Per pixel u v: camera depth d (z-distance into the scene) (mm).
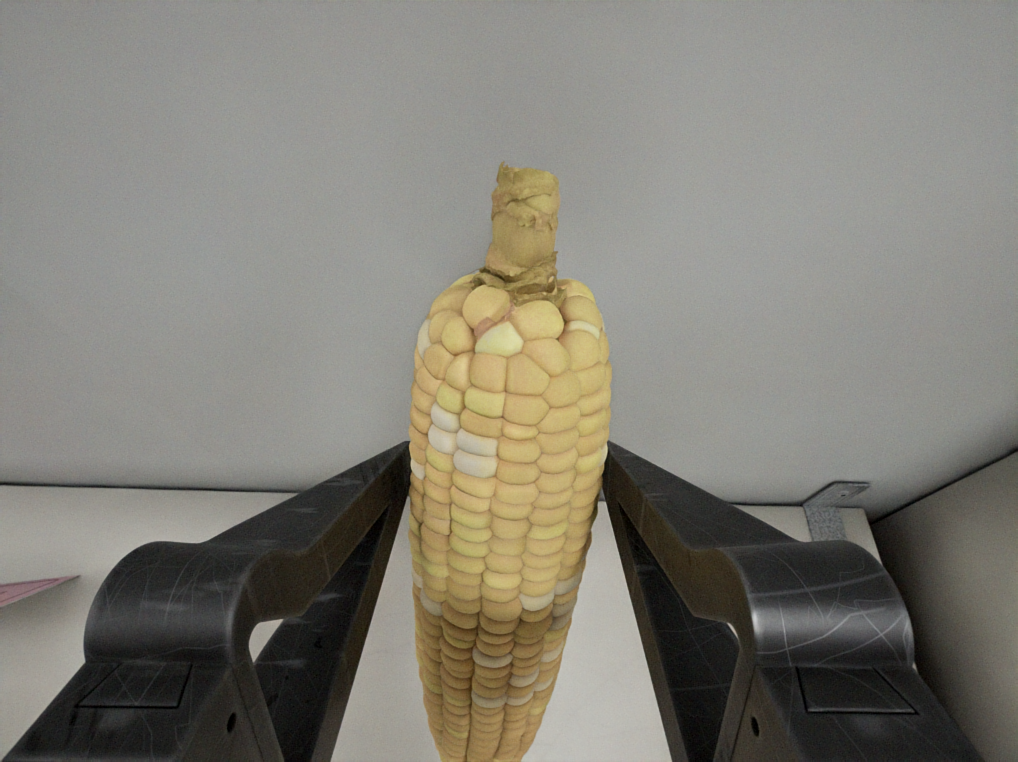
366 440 290
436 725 158
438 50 116
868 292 178
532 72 120
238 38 115
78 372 238
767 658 65
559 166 140
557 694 297
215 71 122
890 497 340
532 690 144
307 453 308
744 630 67
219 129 134
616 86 122
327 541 93
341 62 119
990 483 287
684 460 300
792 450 285
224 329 207
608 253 166
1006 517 277
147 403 261
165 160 142
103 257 175
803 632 65
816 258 165
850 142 132
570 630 314
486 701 138
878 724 58
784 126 129
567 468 107
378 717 292
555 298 108
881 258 165
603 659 306
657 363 218
